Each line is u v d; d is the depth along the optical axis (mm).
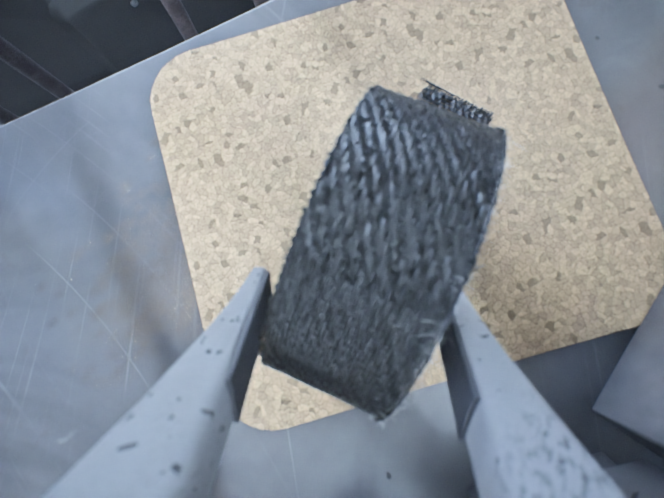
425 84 174
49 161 183
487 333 81
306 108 176
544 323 157
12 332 172
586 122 168
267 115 176
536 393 69
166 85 181
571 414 156
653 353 141
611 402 144
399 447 157
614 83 175
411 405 159
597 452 154
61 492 52
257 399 158
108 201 179
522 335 157
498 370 73
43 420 166
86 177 181
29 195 181
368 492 155
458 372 78
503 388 69
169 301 170
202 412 64
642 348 146
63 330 171
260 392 158
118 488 53
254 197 171
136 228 176
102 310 171
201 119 177
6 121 256
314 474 157
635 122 172
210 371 70
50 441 164
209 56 182
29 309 173
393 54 177
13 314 173
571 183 165
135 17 743
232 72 180
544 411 65
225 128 176
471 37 177
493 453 62
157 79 181
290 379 159
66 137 184
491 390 69
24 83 752
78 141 184
